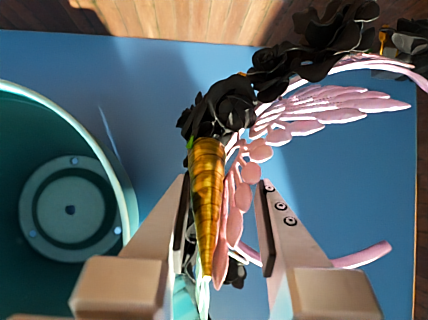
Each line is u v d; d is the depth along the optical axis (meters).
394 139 0.352
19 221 0.309
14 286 0.259
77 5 0.268
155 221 0.076
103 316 0.054
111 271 0.058
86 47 0.325
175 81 0.332
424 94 0.345
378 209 0.348
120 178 0.182
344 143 0.347
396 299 0.346
